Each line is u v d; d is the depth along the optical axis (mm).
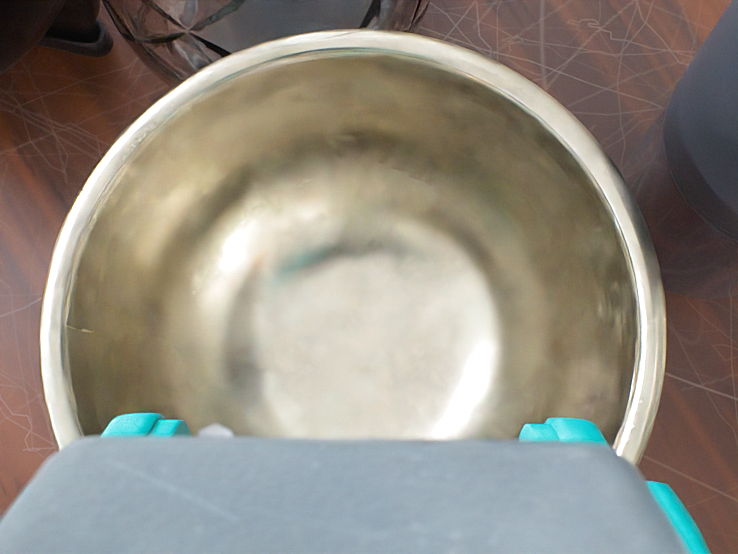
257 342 243
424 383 241
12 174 280
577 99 276
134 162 197
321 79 208
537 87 192
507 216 229
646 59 277
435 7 283
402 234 245
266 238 242
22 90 285
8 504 263
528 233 227
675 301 264
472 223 237
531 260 229
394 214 243
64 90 284
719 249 215
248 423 237
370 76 207
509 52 280
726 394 259
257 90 205
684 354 261
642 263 184
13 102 285
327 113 221
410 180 237
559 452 50
